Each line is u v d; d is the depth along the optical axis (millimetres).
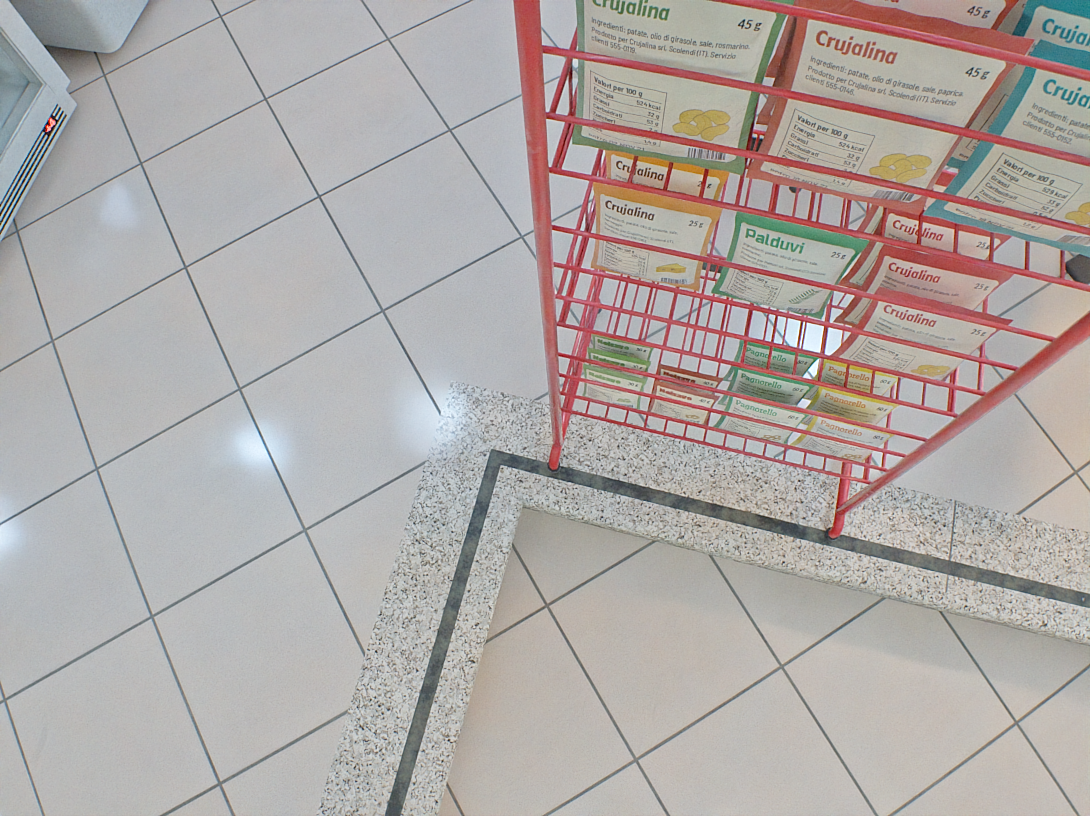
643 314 882
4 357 1556
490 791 1370
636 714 1402
